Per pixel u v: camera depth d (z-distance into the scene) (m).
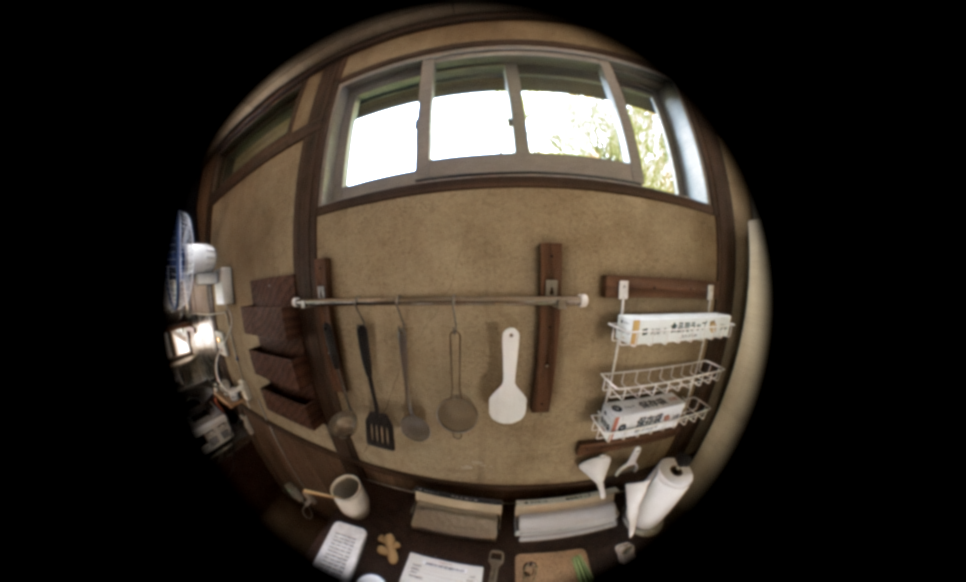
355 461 0.534
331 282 0.441
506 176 0.349
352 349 0.460
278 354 0.501
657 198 0.305
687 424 0.362
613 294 0.341
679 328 0.273
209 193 0.494
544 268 0.354
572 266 0.363
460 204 0.374
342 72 0.341
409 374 0.447
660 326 0.279
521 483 0.463
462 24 0.276
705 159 0.252
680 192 0.352
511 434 0.438
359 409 0.491
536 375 0.387
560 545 0.308
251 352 0.464
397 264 0.410
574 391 0.400
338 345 0.461
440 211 0.381
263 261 0.472
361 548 0.276
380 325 0.438
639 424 0.308
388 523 0.394
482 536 0.354
